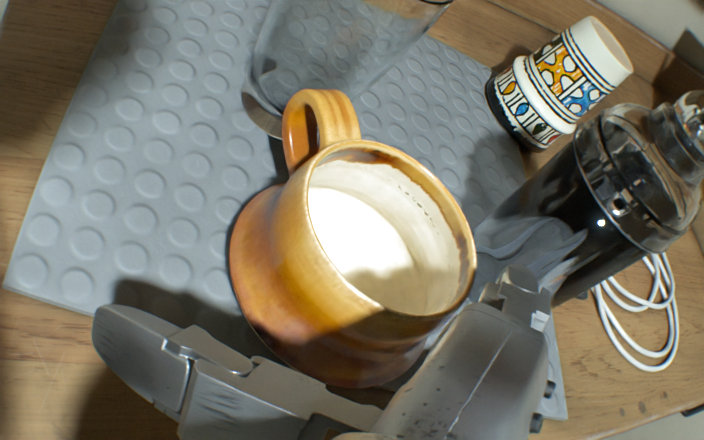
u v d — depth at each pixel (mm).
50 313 254
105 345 184
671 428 1024
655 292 535
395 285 347
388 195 326
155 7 384
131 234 292
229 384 162
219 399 163
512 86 517
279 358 300
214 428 165
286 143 316
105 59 339
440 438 145
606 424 411
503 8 704
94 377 251
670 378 490
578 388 415
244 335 297
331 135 289
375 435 136
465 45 593
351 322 251
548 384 190
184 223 312
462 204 443
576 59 475
